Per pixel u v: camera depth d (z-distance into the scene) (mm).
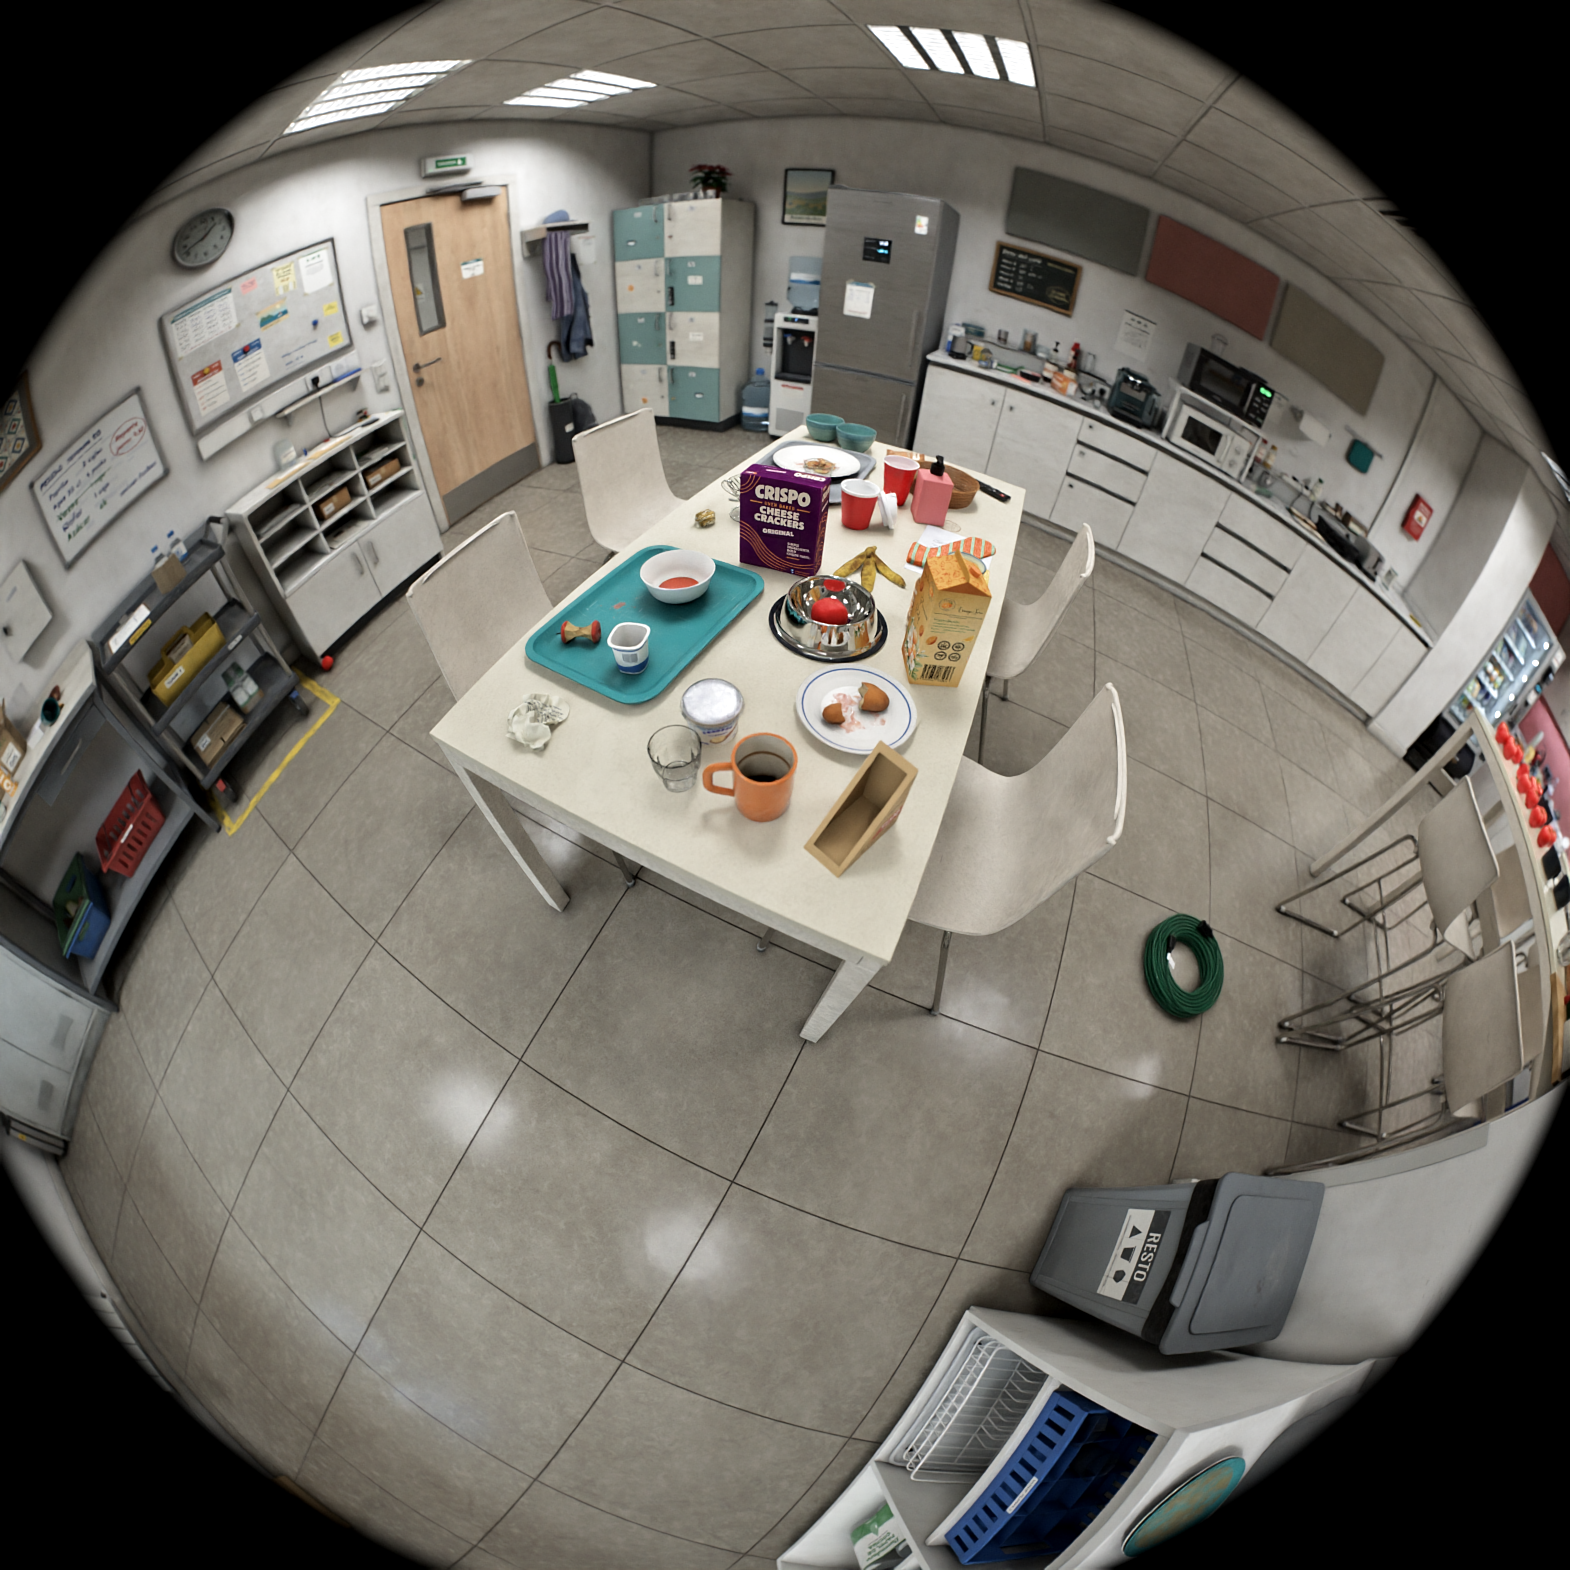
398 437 1793
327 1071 1053
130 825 1028
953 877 1070
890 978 1352
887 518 1156
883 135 1466
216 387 909
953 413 2490
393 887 1407
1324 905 1437
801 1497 460
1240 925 1414
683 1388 695
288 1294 587
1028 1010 1295
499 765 781
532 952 1342
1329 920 1396
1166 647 2269
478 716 836
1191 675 2163
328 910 1334
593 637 908
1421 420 865
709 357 2880
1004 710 1911
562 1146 1059
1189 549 2326
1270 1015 1210
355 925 1321
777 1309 849
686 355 2915
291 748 1687
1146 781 1759
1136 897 1487
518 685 877
